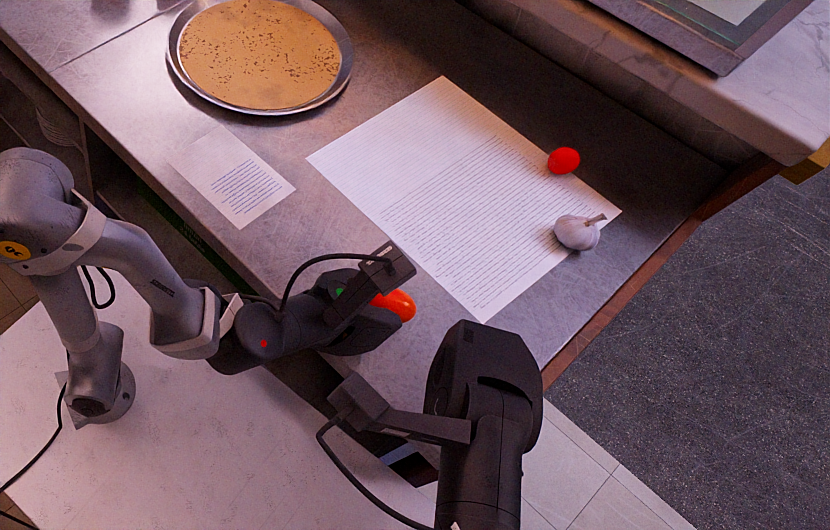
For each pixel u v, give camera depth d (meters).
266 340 0.589
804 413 1.674
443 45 1.062
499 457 0.485
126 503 0.770
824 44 0.809
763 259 1.919
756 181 0.801
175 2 1.109
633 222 0.882
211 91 0.993
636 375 1.721
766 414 1.671
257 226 0.869
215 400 0.838
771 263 1.913
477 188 0.908
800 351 1.765
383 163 0.929
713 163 0.939
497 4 1.068
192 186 0.902
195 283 0.575
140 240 0.454
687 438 1.635
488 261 0.845
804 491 1.571
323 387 1.138
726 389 1.705
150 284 0.490
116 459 0.797
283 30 1.069
